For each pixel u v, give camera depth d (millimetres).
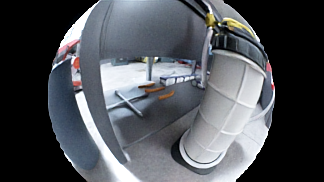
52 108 80
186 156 395
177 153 445
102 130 210
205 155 325
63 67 130
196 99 742
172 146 499
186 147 432
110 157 370
